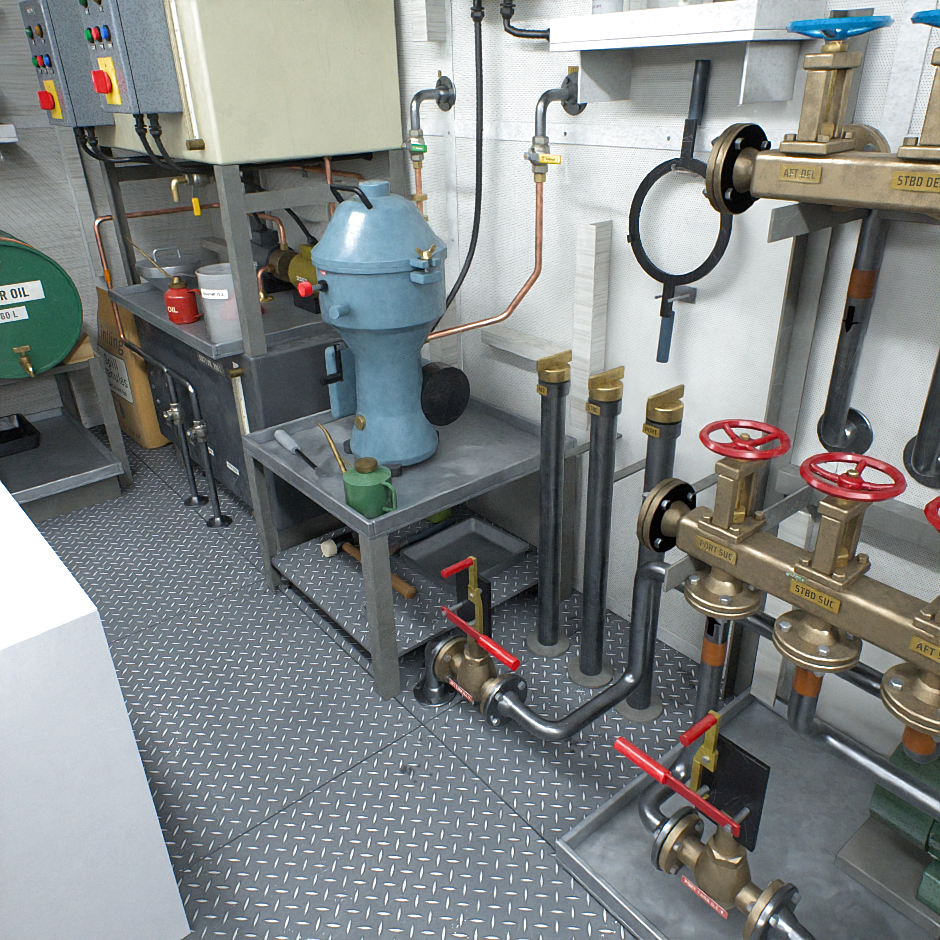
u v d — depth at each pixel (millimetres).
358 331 1538
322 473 1694
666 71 1345
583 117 1508
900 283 1158
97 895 1074
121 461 2522
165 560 2149
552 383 1480
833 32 889
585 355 1594
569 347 1720
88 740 987
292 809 1408
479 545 1989
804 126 934
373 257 1460
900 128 1094
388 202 1491
